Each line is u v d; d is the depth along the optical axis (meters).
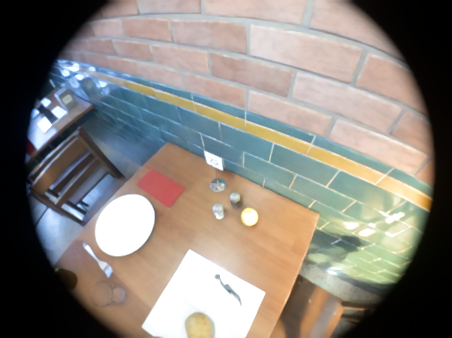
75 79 1.056
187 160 0.858
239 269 0.580
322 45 0.291
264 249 0.615
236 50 0.389
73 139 0.877
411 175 0.364
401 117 0.299
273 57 0.356
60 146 0.826
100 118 1.363
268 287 0.544
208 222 0.679
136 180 0.802
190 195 0.748
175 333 0.471
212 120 0.620
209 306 0.518
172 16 0.400
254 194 0.740
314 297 0.739
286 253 0.603
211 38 0.396
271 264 0.585
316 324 0.671
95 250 0.620
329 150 0.451
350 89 0.321
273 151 0.570
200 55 0.448
